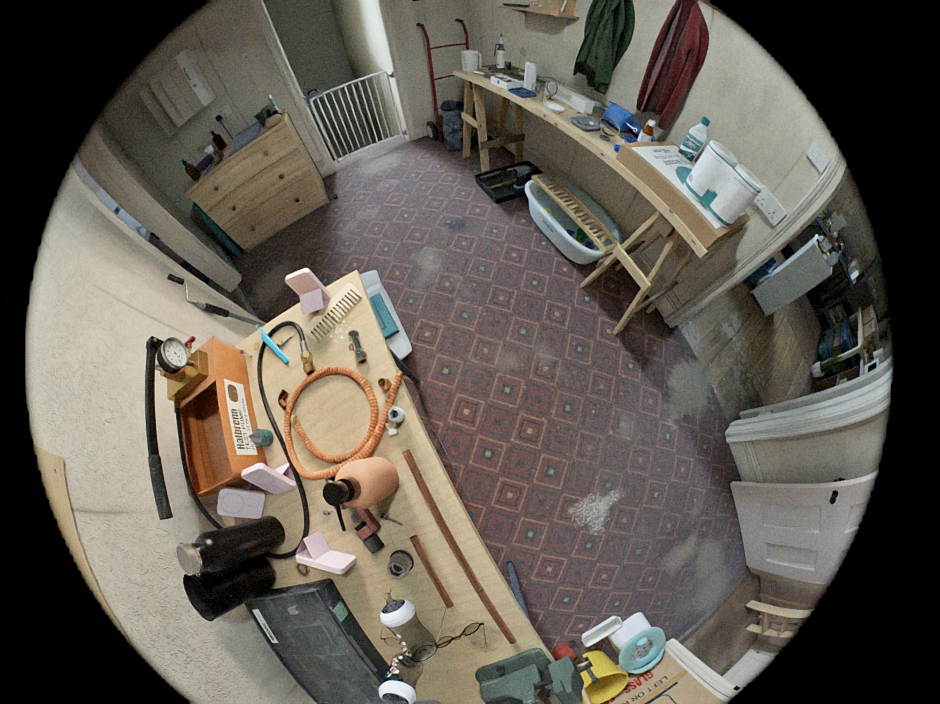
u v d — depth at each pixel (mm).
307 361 509
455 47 1295
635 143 669
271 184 1399
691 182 546
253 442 446
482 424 1263
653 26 325
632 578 940
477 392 1311
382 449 470
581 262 1444
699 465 1082
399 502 439
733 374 1211
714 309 1357
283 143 1190
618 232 1316
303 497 436
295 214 1741
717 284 888
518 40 956
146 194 674
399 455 466
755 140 359
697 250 620
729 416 1137
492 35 1059
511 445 1223
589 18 458
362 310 561
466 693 286
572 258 1455
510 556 1056
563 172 1542
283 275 1643
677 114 605
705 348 1282
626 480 1117
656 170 614
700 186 522
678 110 561
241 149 1035
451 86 1663
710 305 1368
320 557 369
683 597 829
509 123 1682
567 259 1516
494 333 1397
